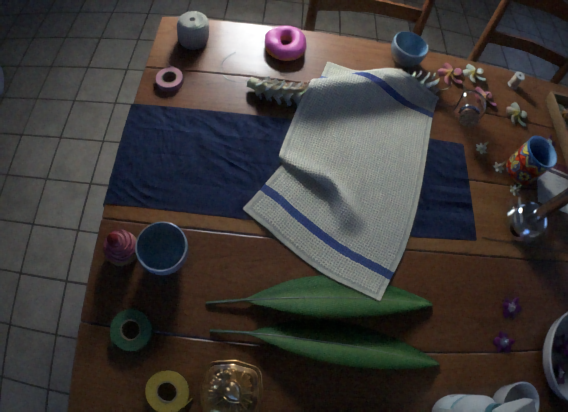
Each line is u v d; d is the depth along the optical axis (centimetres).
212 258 73.3
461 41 214.5
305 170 80.2
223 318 69.2
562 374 68.4
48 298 136.0
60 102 170.0
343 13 211.2
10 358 124.9
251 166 81.5
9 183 151.8
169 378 62.7
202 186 78.6
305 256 75.1
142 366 64.3
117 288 69.1
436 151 88.2
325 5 117.8
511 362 70.6
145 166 79.1
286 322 69.6
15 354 125.9
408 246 78.3
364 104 89.4
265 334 67.5
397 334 71.1
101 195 154.5
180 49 92.4
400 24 213.2
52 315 133.8
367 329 70.7
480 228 81.7
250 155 82.6
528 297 76.5
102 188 155.8
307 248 75.7
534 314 75.1
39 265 140.4
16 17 190.6
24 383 122.4
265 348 67.9
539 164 78.7
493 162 89.1
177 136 82.6
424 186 84.1
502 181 87.2
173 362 65.2
